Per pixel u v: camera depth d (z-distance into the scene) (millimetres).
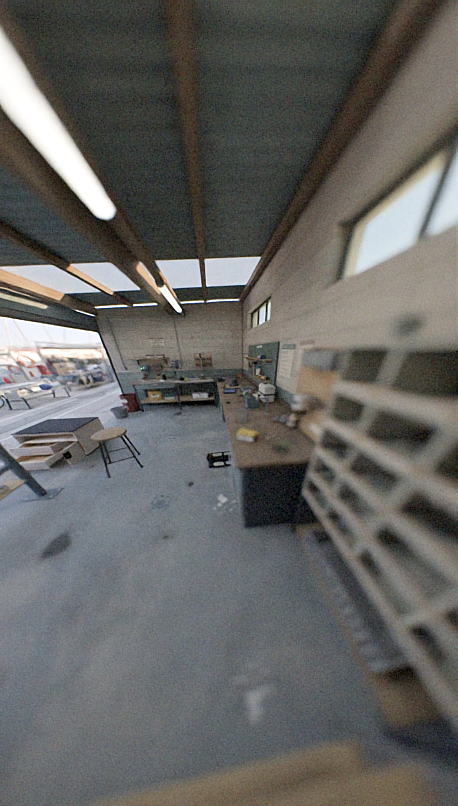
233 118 775
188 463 2073
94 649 783
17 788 535
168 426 3121
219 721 625
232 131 829
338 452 792
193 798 431
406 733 518
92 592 971
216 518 1383
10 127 656
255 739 594
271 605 905
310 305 1271
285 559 1102
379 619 785
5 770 559
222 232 1518
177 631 828
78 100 695
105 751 582
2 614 897
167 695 674
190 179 954
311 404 1098
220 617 869
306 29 571
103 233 1227
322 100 739
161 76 649
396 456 469
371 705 646
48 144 561
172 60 609
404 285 664
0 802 519
